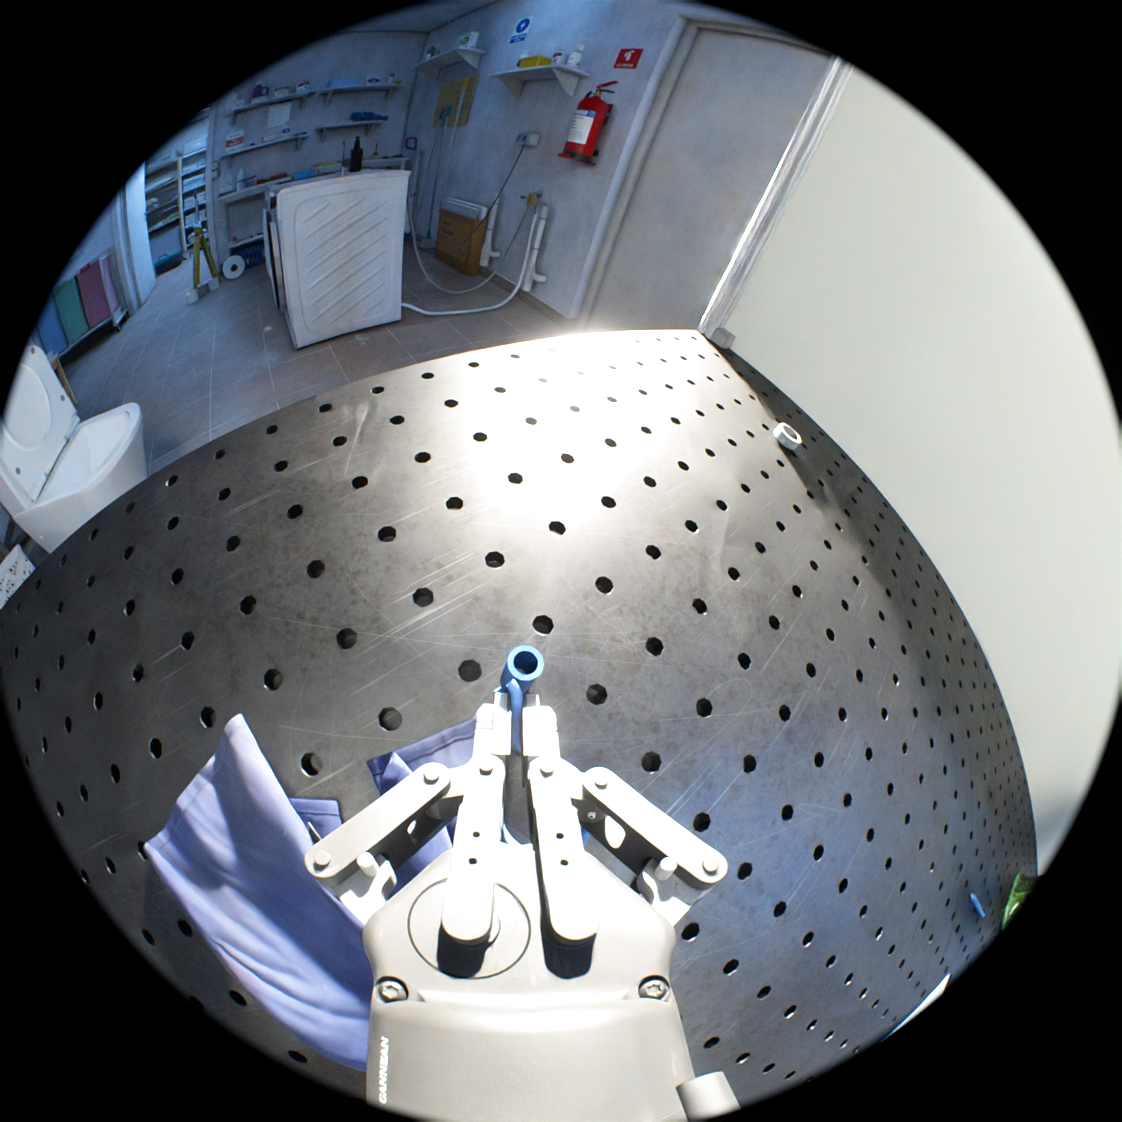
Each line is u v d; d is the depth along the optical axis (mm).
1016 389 200
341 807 139
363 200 982
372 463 247
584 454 302
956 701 278
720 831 173
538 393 333
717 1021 95
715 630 244
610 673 212
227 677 150
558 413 324
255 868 99
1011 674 303
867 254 290
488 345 1689
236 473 214
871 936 126
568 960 58
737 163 839
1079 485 144
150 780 100
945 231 169
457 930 58
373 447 255
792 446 403
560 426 314
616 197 1300
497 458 277
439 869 79
